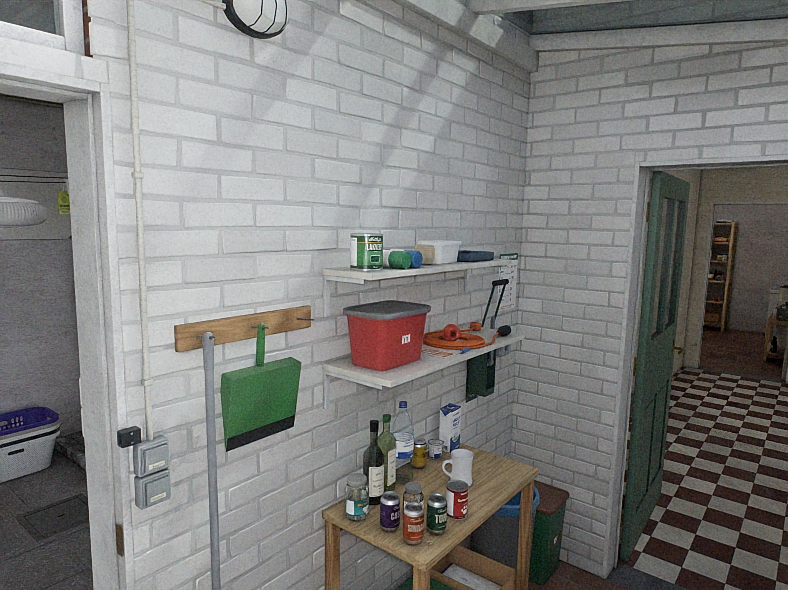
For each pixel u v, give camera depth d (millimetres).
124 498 1312
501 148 2615
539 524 2672
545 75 2722
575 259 2717
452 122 2267
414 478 2110
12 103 3766
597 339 2683
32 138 3881
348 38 1746
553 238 2775
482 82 2418
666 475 3936
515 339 2253
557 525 2753
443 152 2233
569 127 2671
